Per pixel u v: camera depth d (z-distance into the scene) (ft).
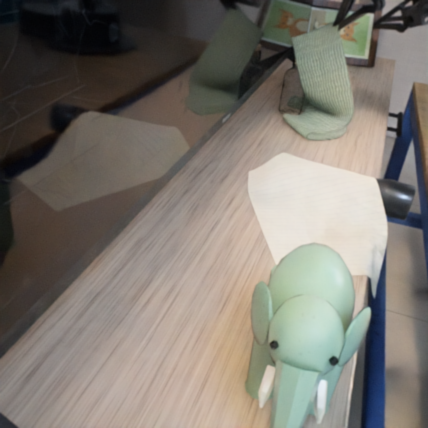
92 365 1.182
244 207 1.871
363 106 3.028
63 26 0.831
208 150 2.259
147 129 1.273
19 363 1.164
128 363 1.198
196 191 1.933
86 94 0.954
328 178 1.928
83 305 1.346
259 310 0.999
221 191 1.954
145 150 1.296
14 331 0.932
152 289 1.430
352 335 0.950
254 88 2.342
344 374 1.242
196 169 2.089
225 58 1.765
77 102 0.931
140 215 1.748
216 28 1.586
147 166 1.337
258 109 2.782
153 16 1.140
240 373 1.210
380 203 1.865
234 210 1.845
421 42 6.633
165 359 1.221
